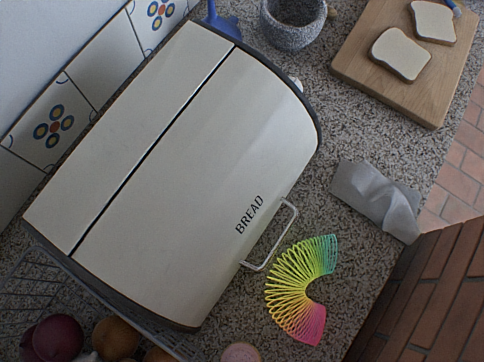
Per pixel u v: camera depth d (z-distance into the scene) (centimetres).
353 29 69.3
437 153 63.2
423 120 63.3
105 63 59.3
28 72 46.3
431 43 68.6
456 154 160.6
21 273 56.3
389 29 67.9
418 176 61.8
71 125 60.4
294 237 58.5
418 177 61.8
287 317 54.5
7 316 54.0
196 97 46.3
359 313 54.6
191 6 72.4
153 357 47.4
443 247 55.8
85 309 54.7
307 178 61.7
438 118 63.1
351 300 55.3
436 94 64.8
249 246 53.3
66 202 41.5
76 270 39.1
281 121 49.7
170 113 45.2
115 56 60.6
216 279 48.6
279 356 52.6
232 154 46.2
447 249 54.0
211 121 45.7
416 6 70.2
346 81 67.2
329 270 52.4
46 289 52.0
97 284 39.2
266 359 52.5
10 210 57.4
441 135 64.4
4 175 51.8
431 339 42.9
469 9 75.0
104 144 43.9
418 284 56.5
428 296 51.0
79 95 57.8
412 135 64.4
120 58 62.2
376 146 63.6
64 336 44.0
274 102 48.9
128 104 45.6
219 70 47.6
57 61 50.1
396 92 64.7
